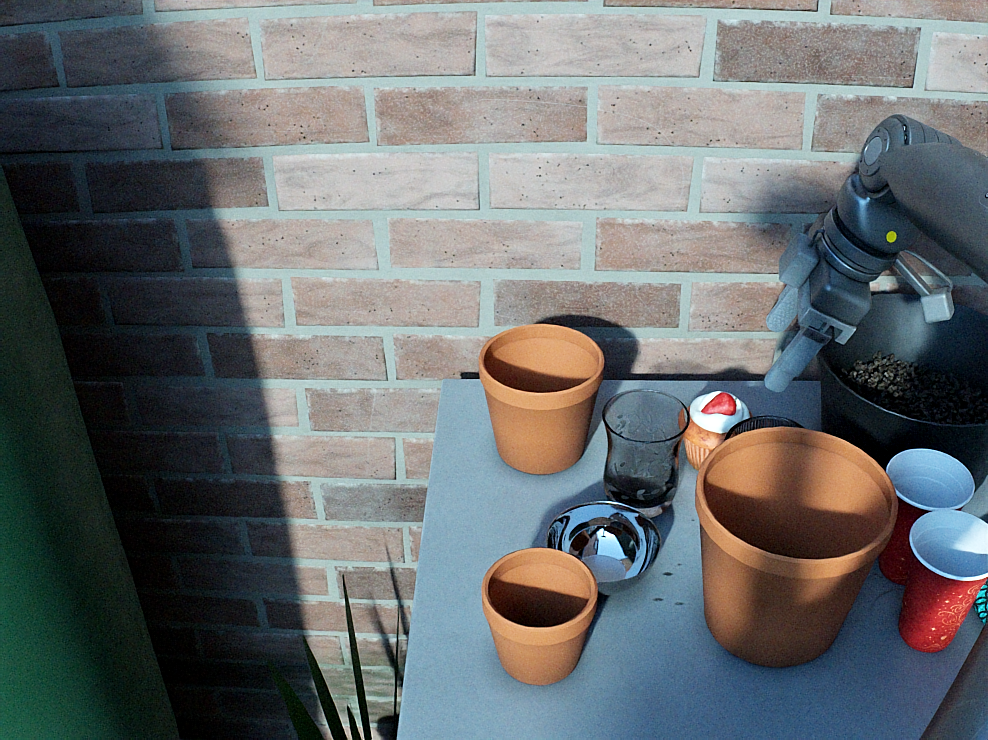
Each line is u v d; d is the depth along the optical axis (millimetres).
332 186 1114
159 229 1140
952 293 1188
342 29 1021
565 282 1182
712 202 1126
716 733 793
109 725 1007
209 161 1098
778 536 921
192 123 1072
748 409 1143
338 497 1352
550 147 1095
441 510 1007
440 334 1220
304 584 1444
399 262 1167
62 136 1075
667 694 827
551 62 1043
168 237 1145
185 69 1041
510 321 1209
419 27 1021
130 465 1327
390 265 1171
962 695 416
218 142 1085
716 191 1119
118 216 1134
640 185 1117
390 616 1475
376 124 1079
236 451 1311
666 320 1209
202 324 1209
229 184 1113
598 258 1163
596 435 1105
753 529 917
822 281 865
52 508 882
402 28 1021
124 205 1124
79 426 955
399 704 1585
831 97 1061
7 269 811
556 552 847
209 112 1066
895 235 845
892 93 1059
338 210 1132
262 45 1029
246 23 1016
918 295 1106
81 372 1246
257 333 1219
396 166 1103
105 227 1137
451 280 1181
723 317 1205
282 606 1467
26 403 832
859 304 860
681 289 1188
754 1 1006
